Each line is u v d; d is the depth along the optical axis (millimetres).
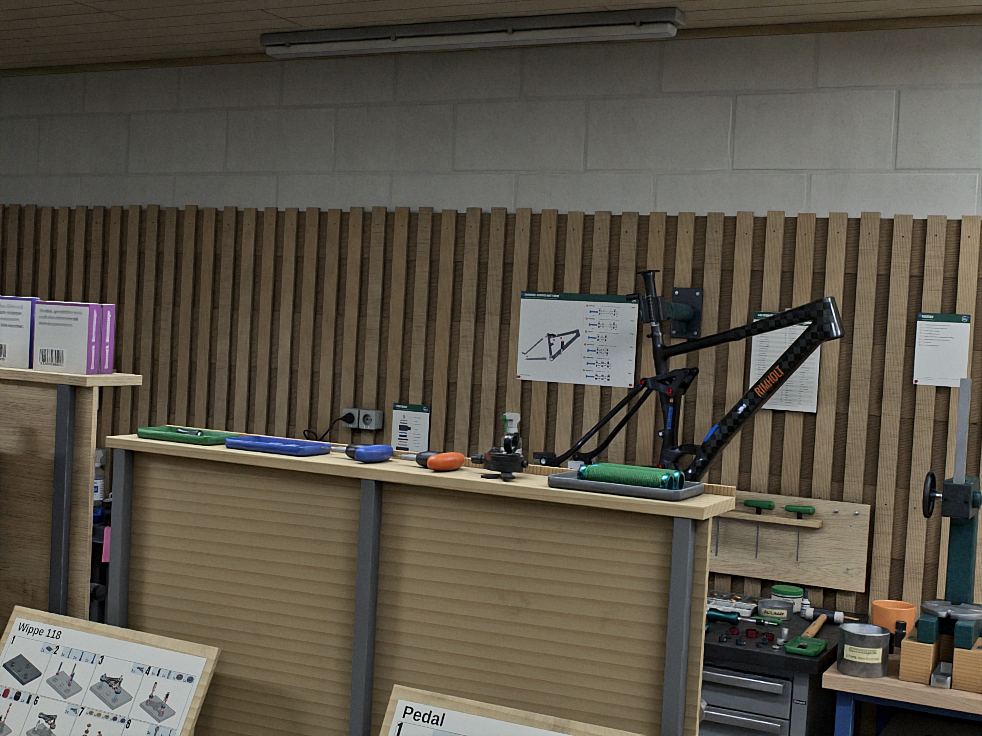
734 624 3620
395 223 4598
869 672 3200
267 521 2089
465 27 4189
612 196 4283
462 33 4212
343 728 2026
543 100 4396
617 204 4275
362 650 1979
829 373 3908
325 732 2042
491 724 1816
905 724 3575
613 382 4225
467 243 4467
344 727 2025
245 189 4967
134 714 2052
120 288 5209
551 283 4324
